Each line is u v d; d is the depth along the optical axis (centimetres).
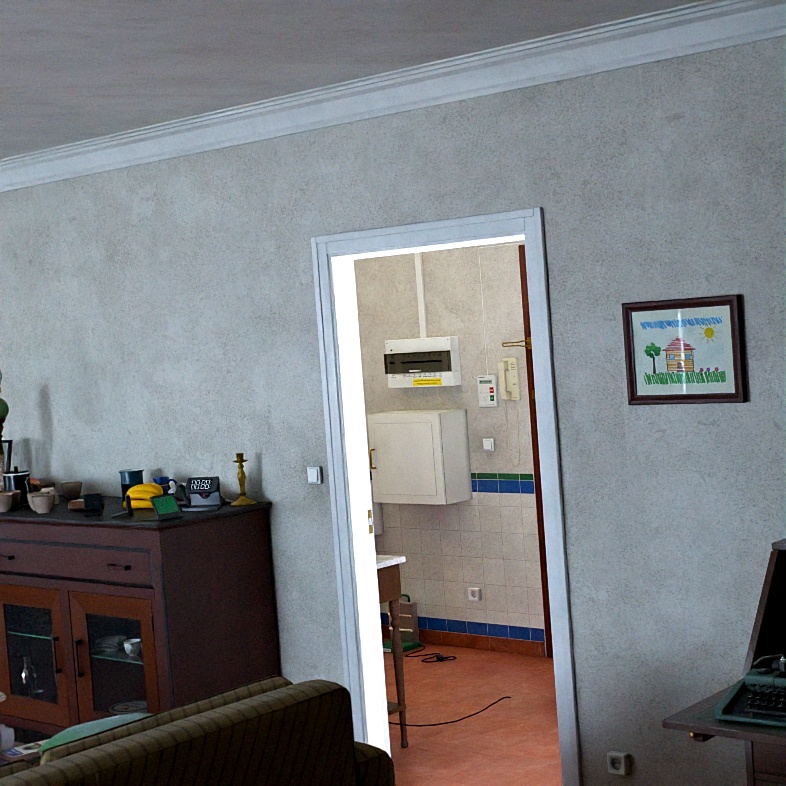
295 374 556.3
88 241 632.7
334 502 545.9
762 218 425.1
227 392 582.2
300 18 399.5
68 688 573.9
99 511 567.8
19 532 587.1
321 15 397.6
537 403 481.9
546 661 742.1
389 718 656.6
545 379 478.3
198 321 590.1
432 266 781.4
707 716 355.7
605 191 459.3
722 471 440.4
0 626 603.2
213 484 556.7
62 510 592.1
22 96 489.7
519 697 676.2
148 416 615.7
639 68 447.8
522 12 413.1
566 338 473.5
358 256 539.9
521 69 472.8
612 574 469.3
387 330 806.1
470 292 766.0
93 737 351.8
